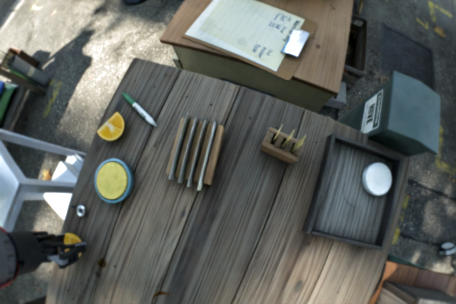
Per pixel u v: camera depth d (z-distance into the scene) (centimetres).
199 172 37.0
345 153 38.1
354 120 48.6
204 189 38.9
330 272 34.2
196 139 38.3
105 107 139.6
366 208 35.6
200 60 59.0
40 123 142.1
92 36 156.5
